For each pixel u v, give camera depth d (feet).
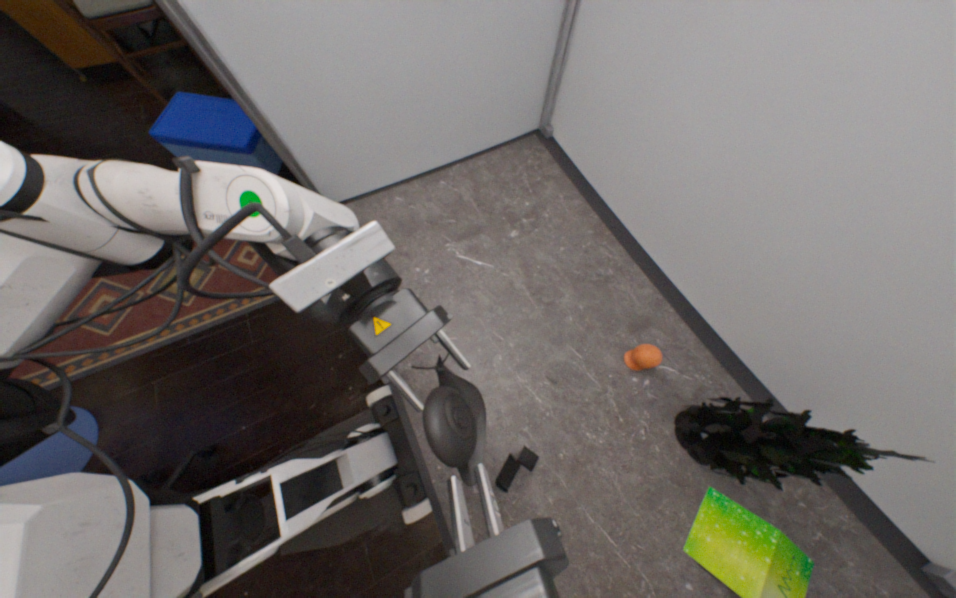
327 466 2.460
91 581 1.019
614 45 2.209
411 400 0.977
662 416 2.153
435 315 0.981
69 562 0.986
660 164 2.226
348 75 2.107
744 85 1.646
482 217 2.839
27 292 1.018
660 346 2.345
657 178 2.291
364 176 2.811
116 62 7.413
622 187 2.630
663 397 2.202
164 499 1.397
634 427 2.126
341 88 2.152
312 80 2.048
